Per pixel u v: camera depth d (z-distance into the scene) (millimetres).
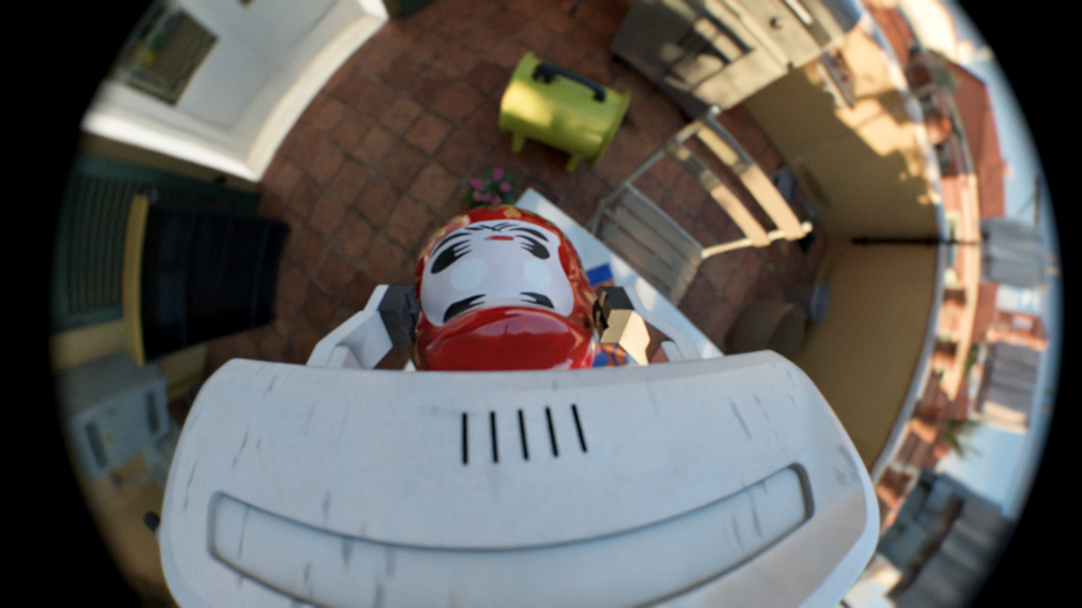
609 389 60
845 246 1375
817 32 318
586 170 1178
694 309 1384
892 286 909
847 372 1039
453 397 53
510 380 59
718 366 69
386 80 923
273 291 931
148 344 267
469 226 115
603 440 51
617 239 787
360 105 924
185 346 419
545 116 802
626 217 781
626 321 101
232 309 744
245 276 798
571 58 1061
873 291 1044
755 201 1363
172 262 358
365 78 894
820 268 1553
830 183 1185
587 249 489
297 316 1033
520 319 86
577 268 132
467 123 1050
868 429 759
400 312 83
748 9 416
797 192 1426
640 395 59
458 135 1053
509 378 60
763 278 1453
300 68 731
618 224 781
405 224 1081
